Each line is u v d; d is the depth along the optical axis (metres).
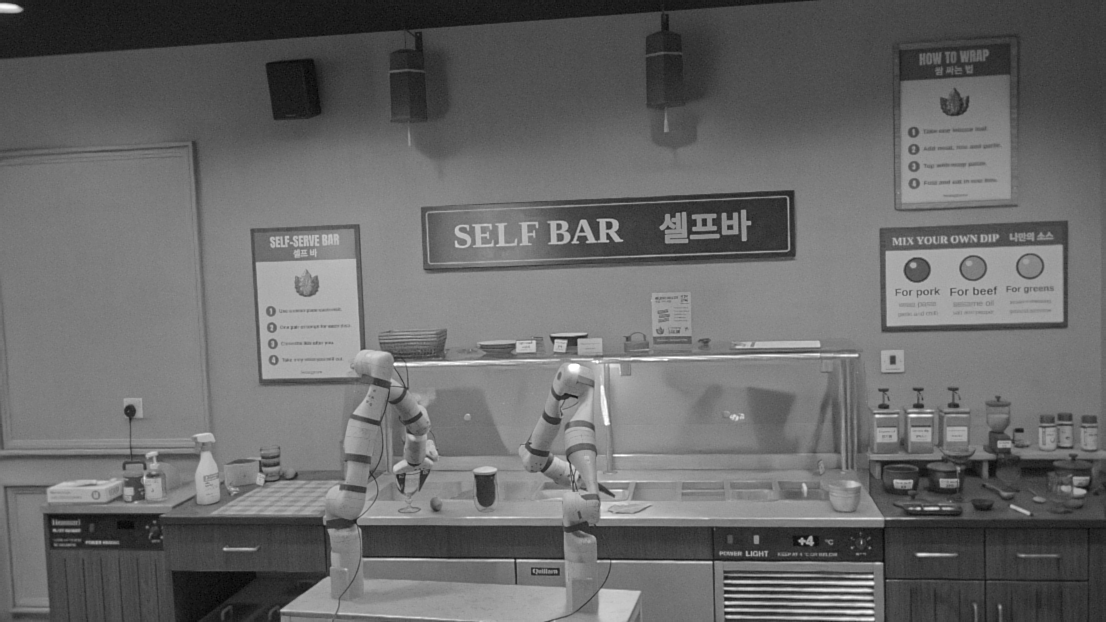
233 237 4.360
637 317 4.125
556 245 4.131
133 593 3.910
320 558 3.619
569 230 4.119
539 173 4.143
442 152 4.197
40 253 4.501
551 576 3.490
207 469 3.829
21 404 4.568
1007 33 3.839
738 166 4.023
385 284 4.274
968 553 3.283
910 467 3.652
